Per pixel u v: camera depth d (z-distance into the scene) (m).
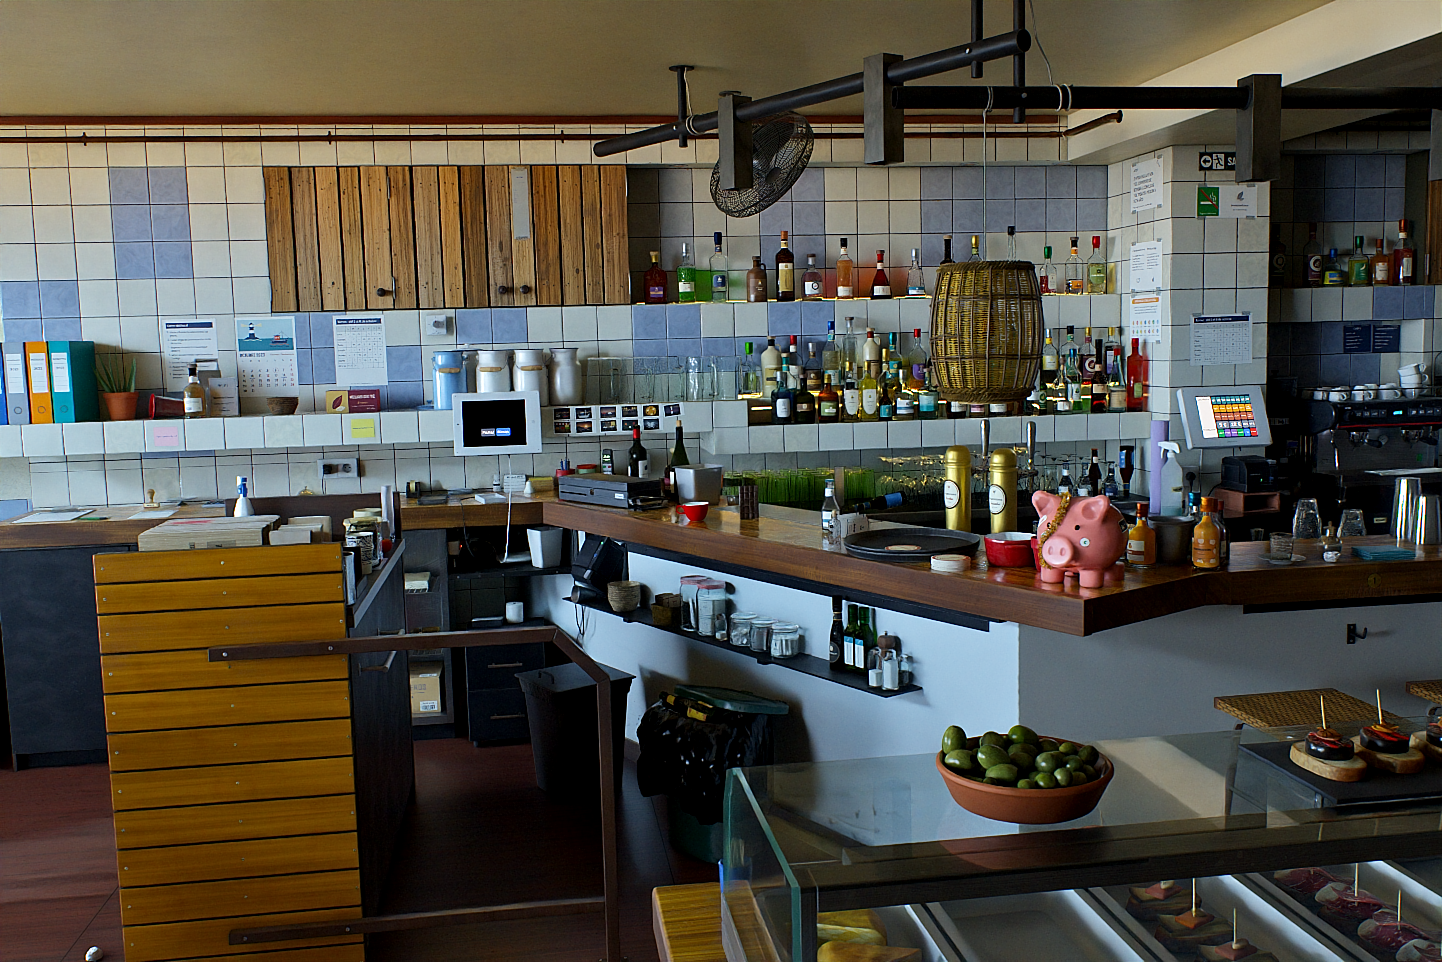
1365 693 3.483
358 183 5.240
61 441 4.899
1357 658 3.468
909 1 3.665
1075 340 5.774
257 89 4.642
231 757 3.145
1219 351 5.400
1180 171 5.295
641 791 4.105
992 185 5.798
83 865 4.086
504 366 5.136
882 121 3.623
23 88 4.518
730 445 5.285
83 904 3.794
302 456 5.472
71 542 4.913
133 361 5.191
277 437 5.015
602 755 3.246
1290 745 1.272
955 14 3.827
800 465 5.799
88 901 3.814
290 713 3.155
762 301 5.565
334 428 5.044
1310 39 3.910
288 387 5.290
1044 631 3.326
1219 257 5.359
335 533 4.423
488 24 3.798
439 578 5.579
